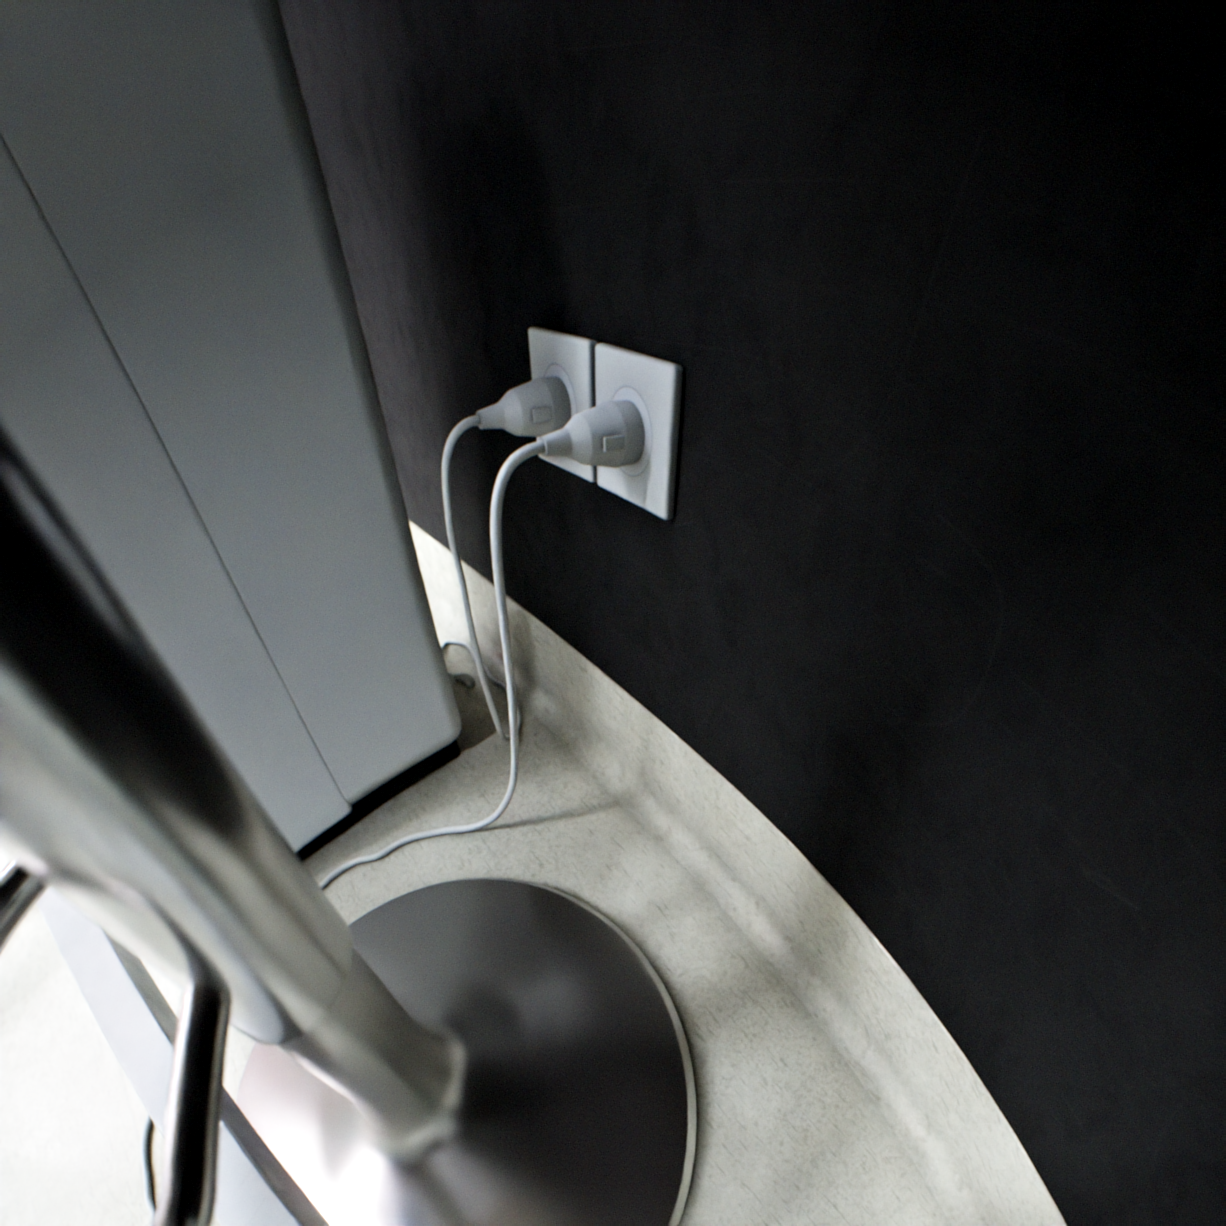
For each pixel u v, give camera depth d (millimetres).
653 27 79
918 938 335
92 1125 292
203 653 226
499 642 521
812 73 76
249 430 164
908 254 105
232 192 91
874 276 116
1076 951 240
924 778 263
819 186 101
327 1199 302
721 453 211
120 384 111
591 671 429
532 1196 335
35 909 328
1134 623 142
